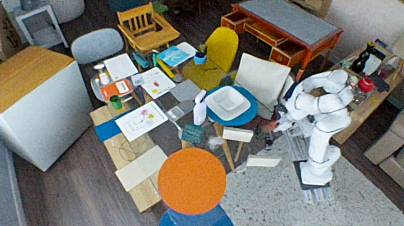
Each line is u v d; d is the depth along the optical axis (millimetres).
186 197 1195
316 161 994
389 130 1796
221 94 1612
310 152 1010
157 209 1879
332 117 920
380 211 1802
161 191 1215
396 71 2182
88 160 2159
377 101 2053
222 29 2148
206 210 1153
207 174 1277
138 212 1862
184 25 3686
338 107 925
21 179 2012
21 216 1743
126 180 1574
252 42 3389
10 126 1529
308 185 1212
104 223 1798
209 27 3648
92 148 2244
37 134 1786
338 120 910
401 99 2507
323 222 1769
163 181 1250
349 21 2655
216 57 2311
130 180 1575
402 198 1879
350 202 1873
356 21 2580
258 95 1826
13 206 1727
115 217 1831
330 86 1124
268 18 2374
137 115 1562
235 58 3145
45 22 3856
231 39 2102
